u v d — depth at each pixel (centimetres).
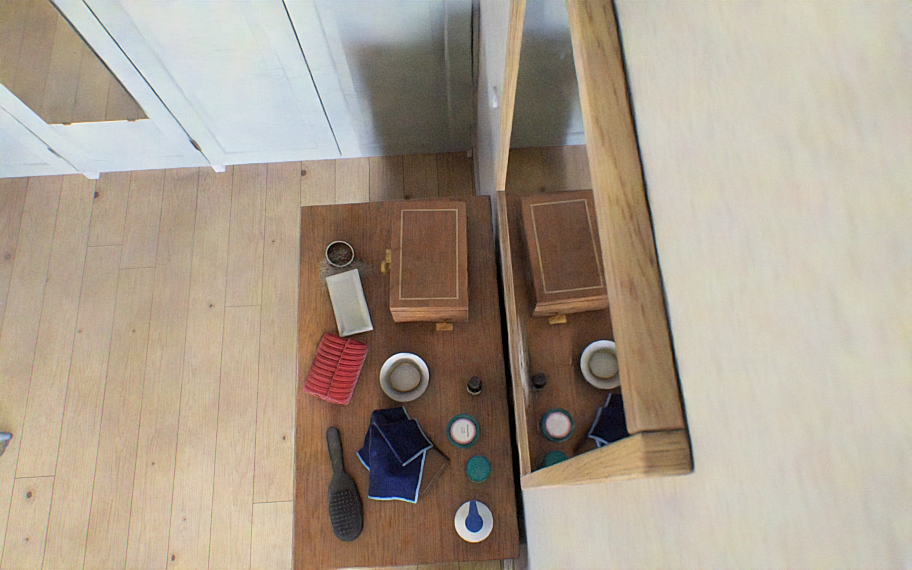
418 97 212.8
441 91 211.1
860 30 16.9
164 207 249.8
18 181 254.0
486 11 152.8
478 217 153.5
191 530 211.1
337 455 133.9
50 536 210.8
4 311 236.4
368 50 189.2
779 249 21.8
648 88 34.8
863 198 17.2
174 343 231.9
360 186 252.2
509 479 133.7
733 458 26.6
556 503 82.3
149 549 209.2
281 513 212.6
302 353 142.9
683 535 33.5
